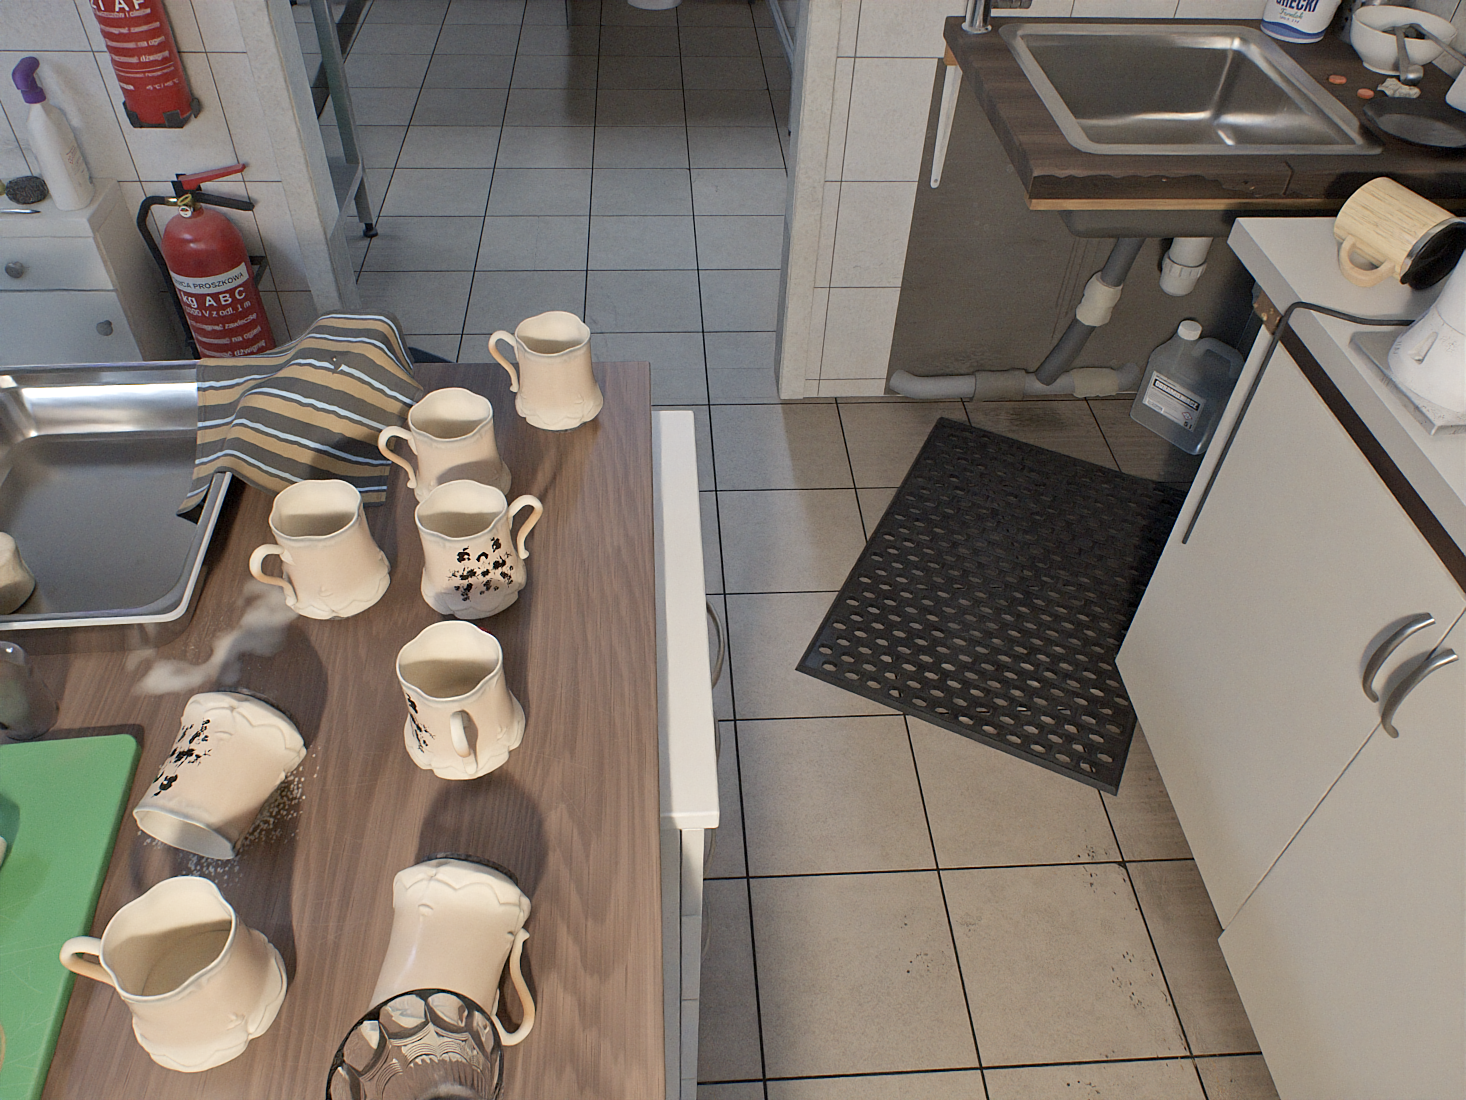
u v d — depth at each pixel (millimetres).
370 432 1023
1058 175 1595
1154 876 1764
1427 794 1142
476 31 4245
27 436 1031
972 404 2645
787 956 1651
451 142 3557
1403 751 1177
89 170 2145
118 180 2163
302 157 2141
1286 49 1963
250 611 892
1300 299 1329
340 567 848
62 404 1024
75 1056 643
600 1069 647
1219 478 1551
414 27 4254
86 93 2042
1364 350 1228
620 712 831
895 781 1877
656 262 3066
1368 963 1243
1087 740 1937
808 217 2299
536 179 3394
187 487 993
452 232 3148
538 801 774
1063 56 2016
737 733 1938
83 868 713
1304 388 1345
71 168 2013
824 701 1994
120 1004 665
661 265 3055
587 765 797
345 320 1022
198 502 952
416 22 4293
